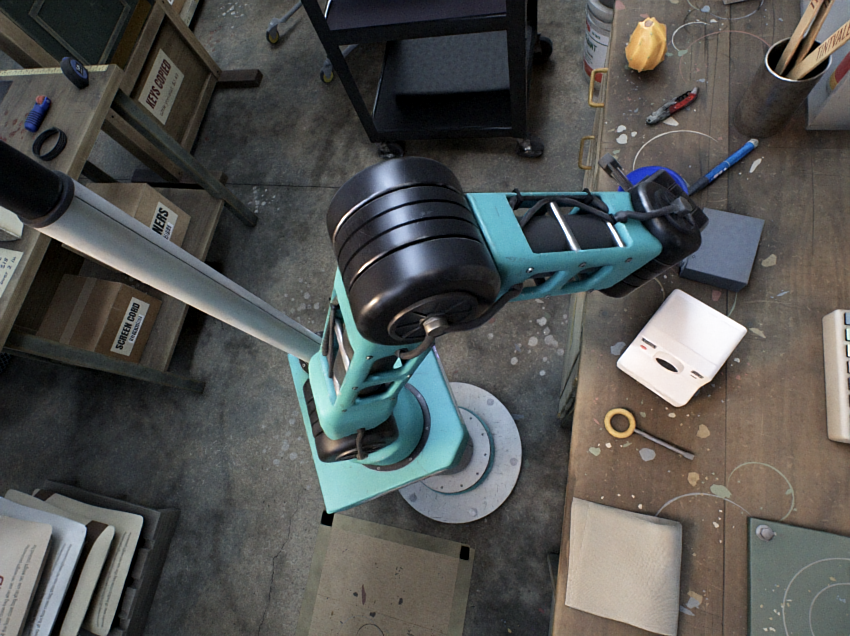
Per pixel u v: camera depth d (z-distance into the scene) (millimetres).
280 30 2560
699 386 675
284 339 712
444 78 1930
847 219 738
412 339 313
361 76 2310
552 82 2031
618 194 374
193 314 2101
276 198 2196
